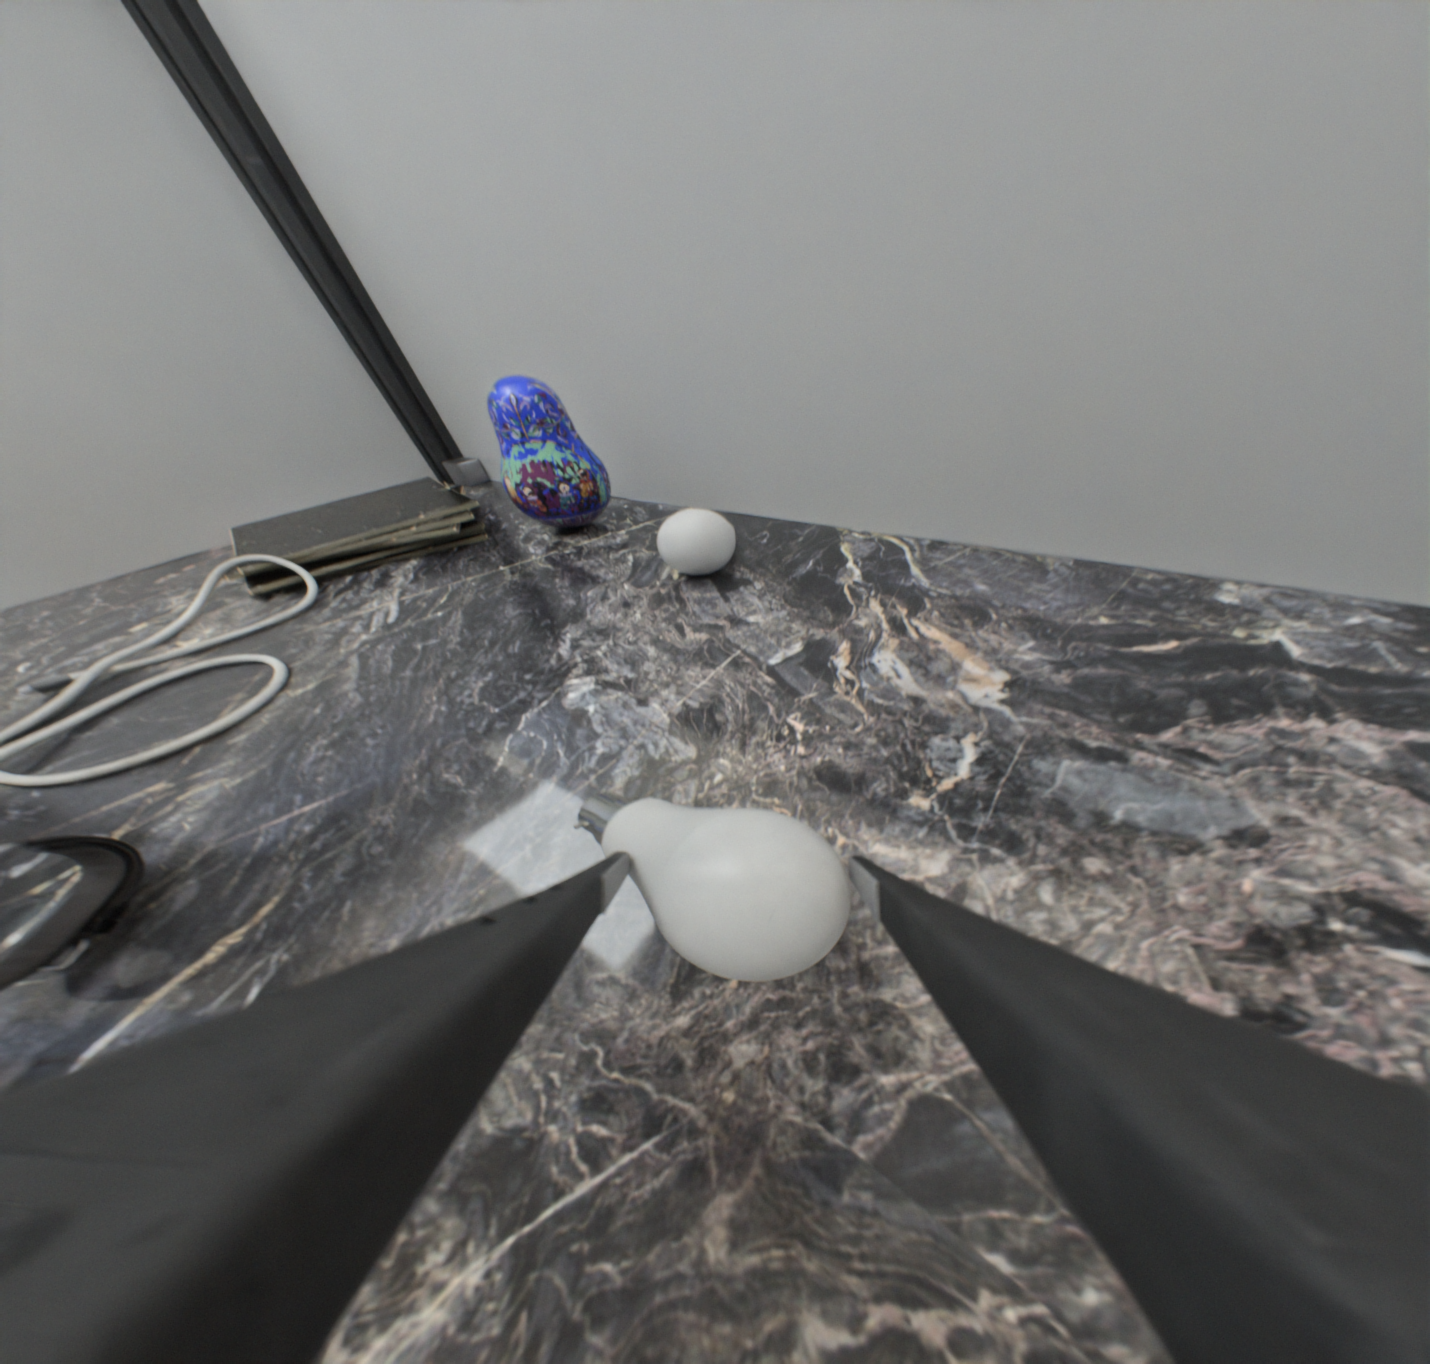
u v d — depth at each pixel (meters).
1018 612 0.268
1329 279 0.179
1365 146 0.156
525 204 0.318
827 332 0.283
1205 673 0.215
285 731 0.246
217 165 0.387
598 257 0.320
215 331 0.431
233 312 0.433
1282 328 0.194
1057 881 0.148
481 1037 0.057
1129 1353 0.083
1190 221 0.185
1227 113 0.164
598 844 0.175
